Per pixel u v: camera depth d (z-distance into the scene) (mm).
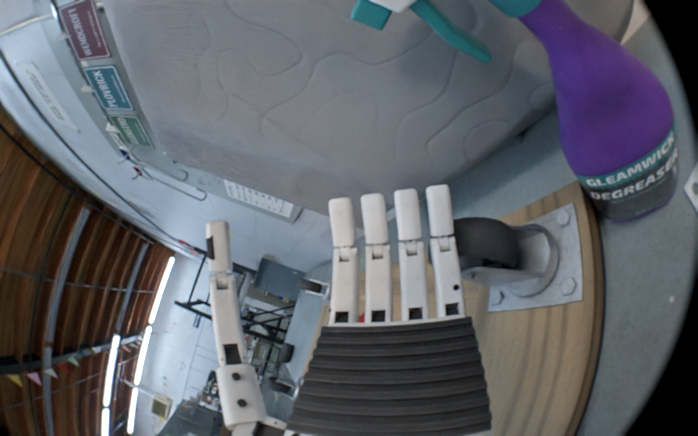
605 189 73
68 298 2504
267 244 1326
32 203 1669
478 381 57
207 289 7938
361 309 505
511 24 100
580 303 84
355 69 192
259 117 285
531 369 99
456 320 88
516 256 126
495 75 143
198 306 7621
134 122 406
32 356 1264
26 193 1433
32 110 594
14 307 1178
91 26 171
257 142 322
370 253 138
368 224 139
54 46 224
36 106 543
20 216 1336
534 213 160
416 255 128
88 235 3050
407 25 134
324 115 261
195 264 8139
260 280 1439
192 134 367
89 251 3308
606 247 94
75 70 309
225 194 755
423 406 56
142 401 5385
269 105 269
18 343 1004
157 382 5981
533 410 73
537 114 152
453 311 105
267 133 305
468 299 232
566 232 116
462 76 156
